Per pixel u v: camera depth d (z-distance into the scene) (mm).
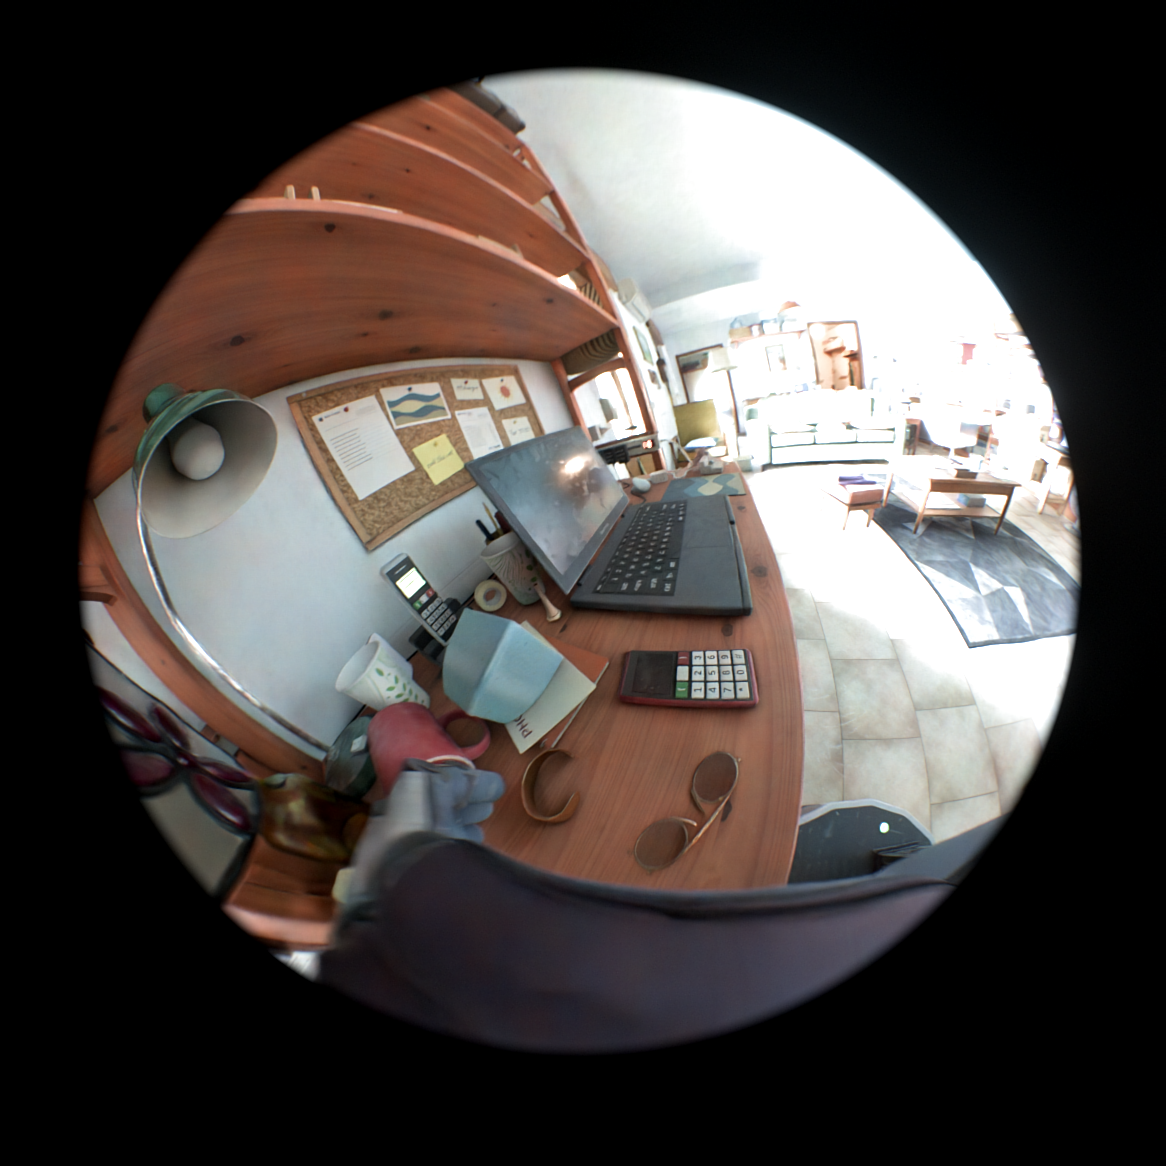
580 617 308
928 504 581
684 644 216
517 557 329
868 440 1272
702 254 1096
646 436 703
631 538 401
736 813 84
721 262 1193
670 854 78
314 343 129
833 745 379
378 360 256
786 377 3030
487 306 266
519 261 185
